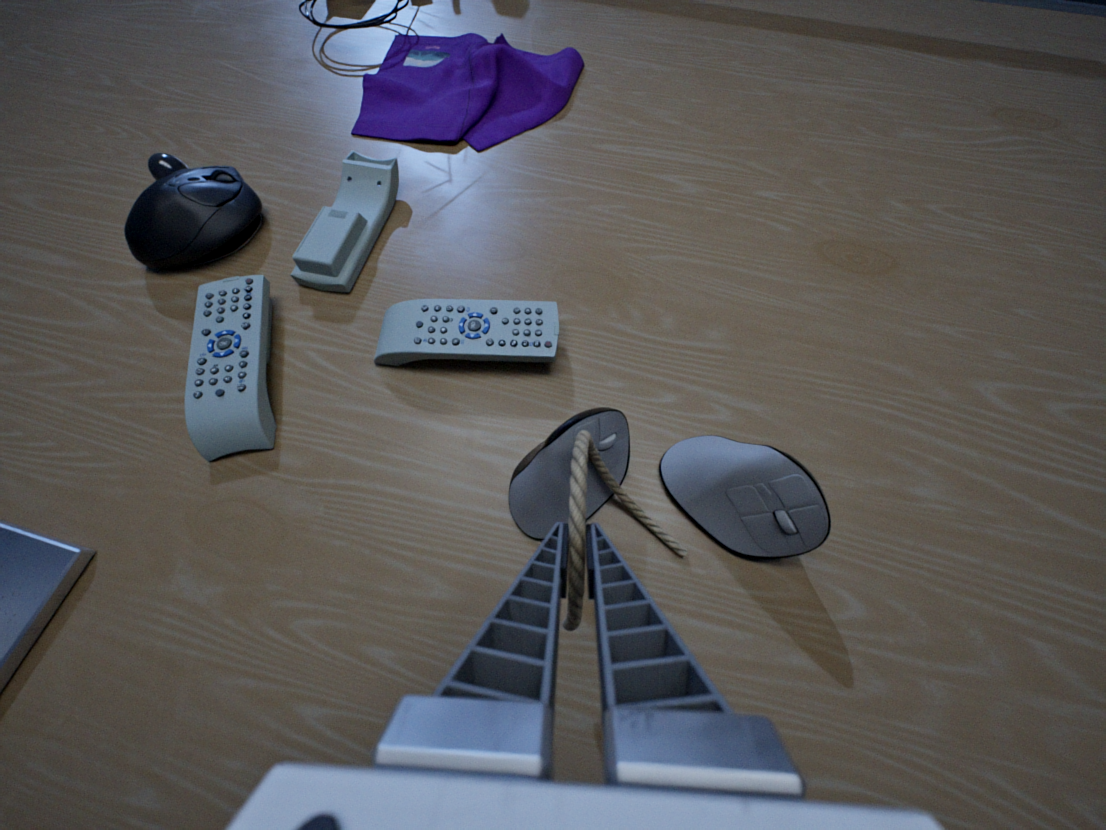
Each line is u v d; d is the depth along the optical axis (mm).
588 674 237
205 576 258
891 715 229
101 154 415
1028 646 242
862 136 425
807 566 259
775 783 53
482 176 401
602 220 378
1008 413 301
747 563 260
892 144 420
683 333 329
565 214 381
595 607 112
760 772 54
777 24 509
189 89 458
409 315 307
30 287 348
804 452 289
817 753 222
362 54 484
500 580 256
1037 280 350
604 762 63
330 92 455
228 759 221
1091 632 245
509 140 423
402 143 421
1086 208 383
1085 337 327
